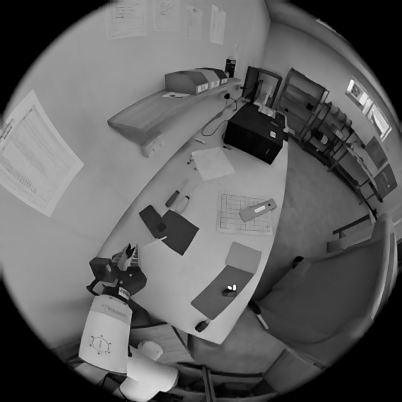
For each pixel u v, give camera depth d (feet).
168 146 2.257
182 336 2.599
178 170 2.361
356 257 1.090
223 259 1.683
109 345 0.192
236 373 1.431
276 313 1.803
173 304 1.344
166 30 0.555
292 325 1.196
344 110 3.433
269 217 1.998
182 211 1.994
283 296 2.341
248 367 1.581
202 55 1.348
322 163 7.063
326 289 1.301
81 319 1.108
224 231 1.868
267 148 2.305
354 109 2.594
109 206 1.548
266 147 2.301
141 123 0.854
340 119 3.840
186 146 2.683
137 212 1.940
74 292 1.048
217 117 3.386
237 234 1.861
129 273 0.702
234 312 1.302
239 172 2.415
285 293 2.392
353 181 5.775
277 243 4.293
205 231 1.866
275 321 1.872
